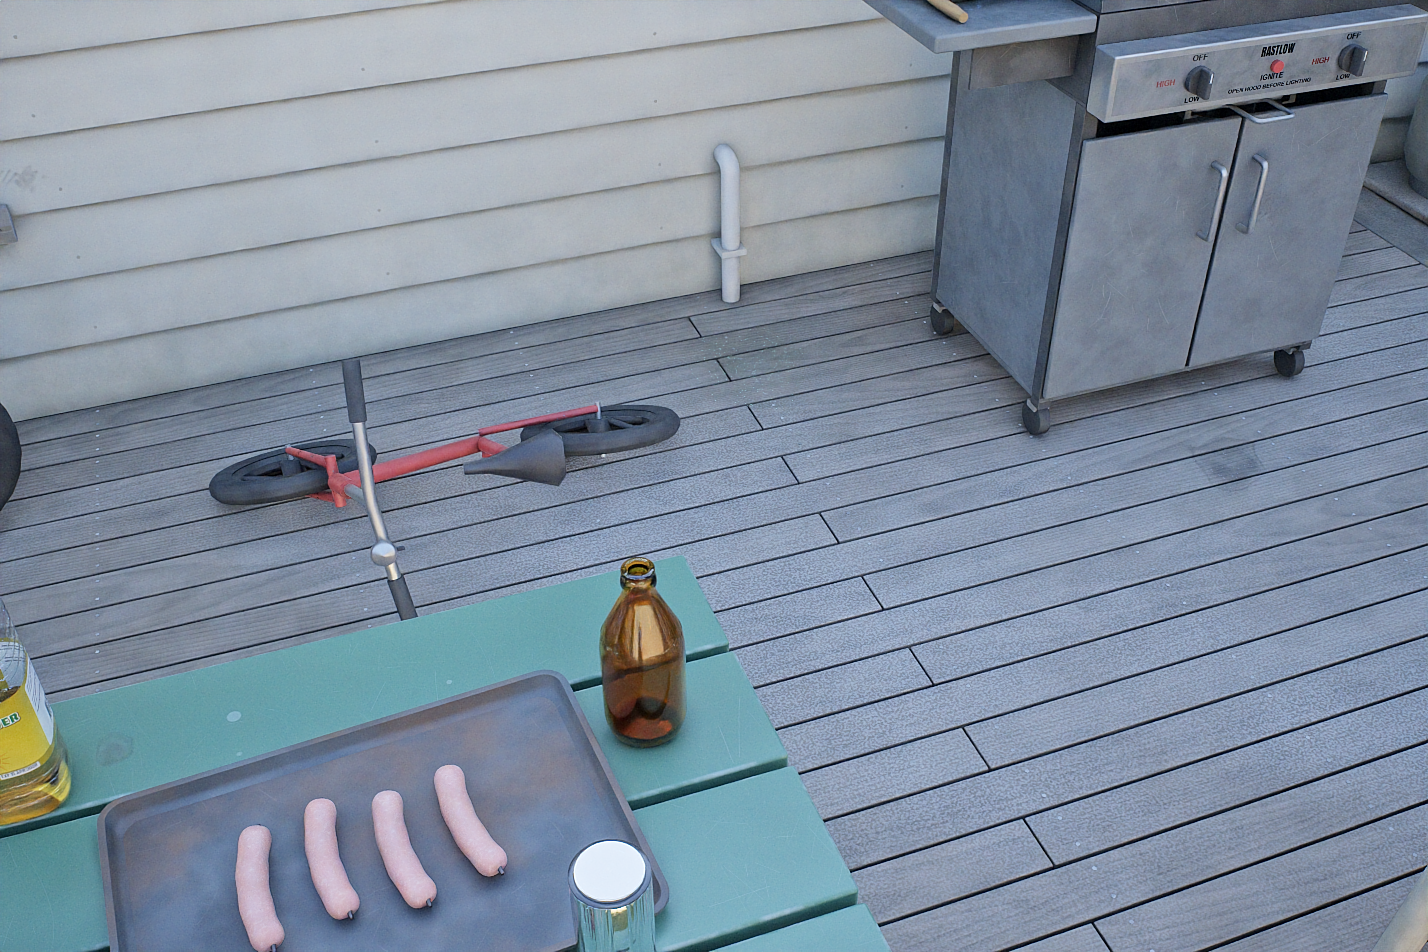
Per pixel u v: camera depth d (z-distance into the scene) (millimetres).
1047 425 2733
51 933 1033
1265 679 2226
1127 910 1881
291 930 1034
